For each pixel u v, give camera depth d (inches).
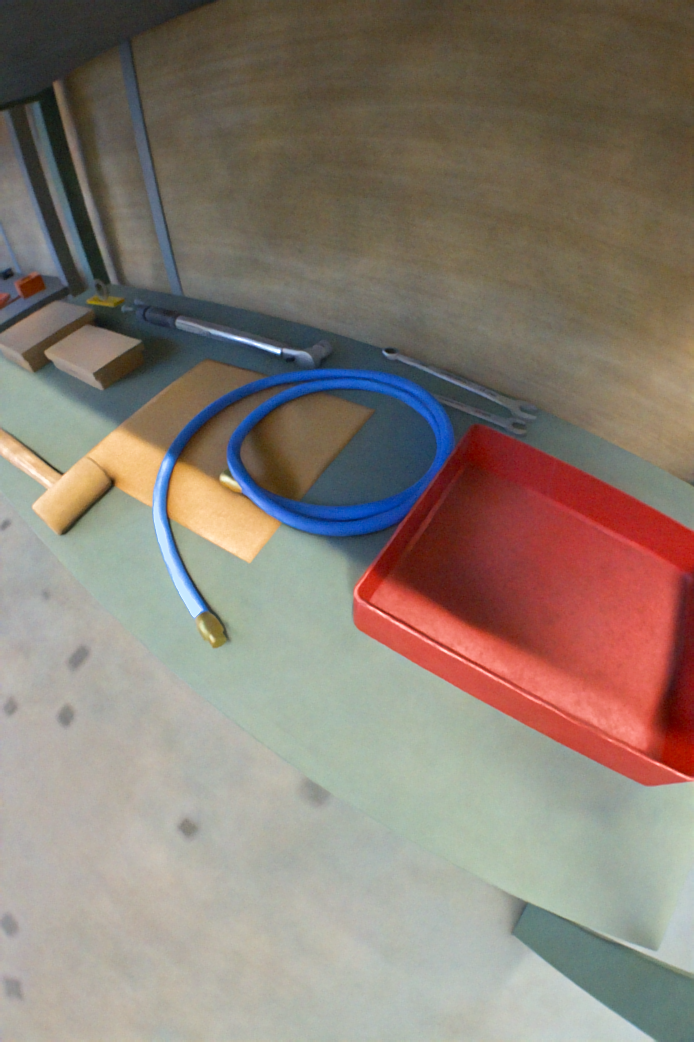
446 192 15.67
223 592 14.03
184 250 27.23
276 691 12.09
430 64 10.97
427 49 10.43
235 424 19.17
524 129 11.64
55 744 16.42
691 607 13.18
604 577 14.24
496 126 12.09
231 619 13.45
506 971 11.16
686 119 7.86
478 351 21.60
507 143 12.48
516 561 14.67
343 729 11.45
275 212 21.09
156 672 19.06
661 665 12.11
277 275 24.98
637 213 11.80
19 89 13.02
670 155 9.27
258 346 22.17
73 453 18.32
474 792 10.32
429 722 11.57
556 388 20.39
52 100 17.45
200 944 11.84
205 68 14.42
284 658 12.71
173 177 21.96
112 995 9.75
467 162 14.02
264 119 16.23
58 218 29.39
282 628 13.31
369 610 11.33
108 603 13.63
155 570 14.49
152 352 23.80
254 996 10.62
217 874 13.78
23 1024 7.68
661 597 13.68
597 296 15.54
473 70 10.49
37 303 32.97
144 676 18.90
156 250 28.68
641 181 10.73
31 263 41.56
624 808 9.63
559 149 11.58
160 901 12.79
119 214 27.20
